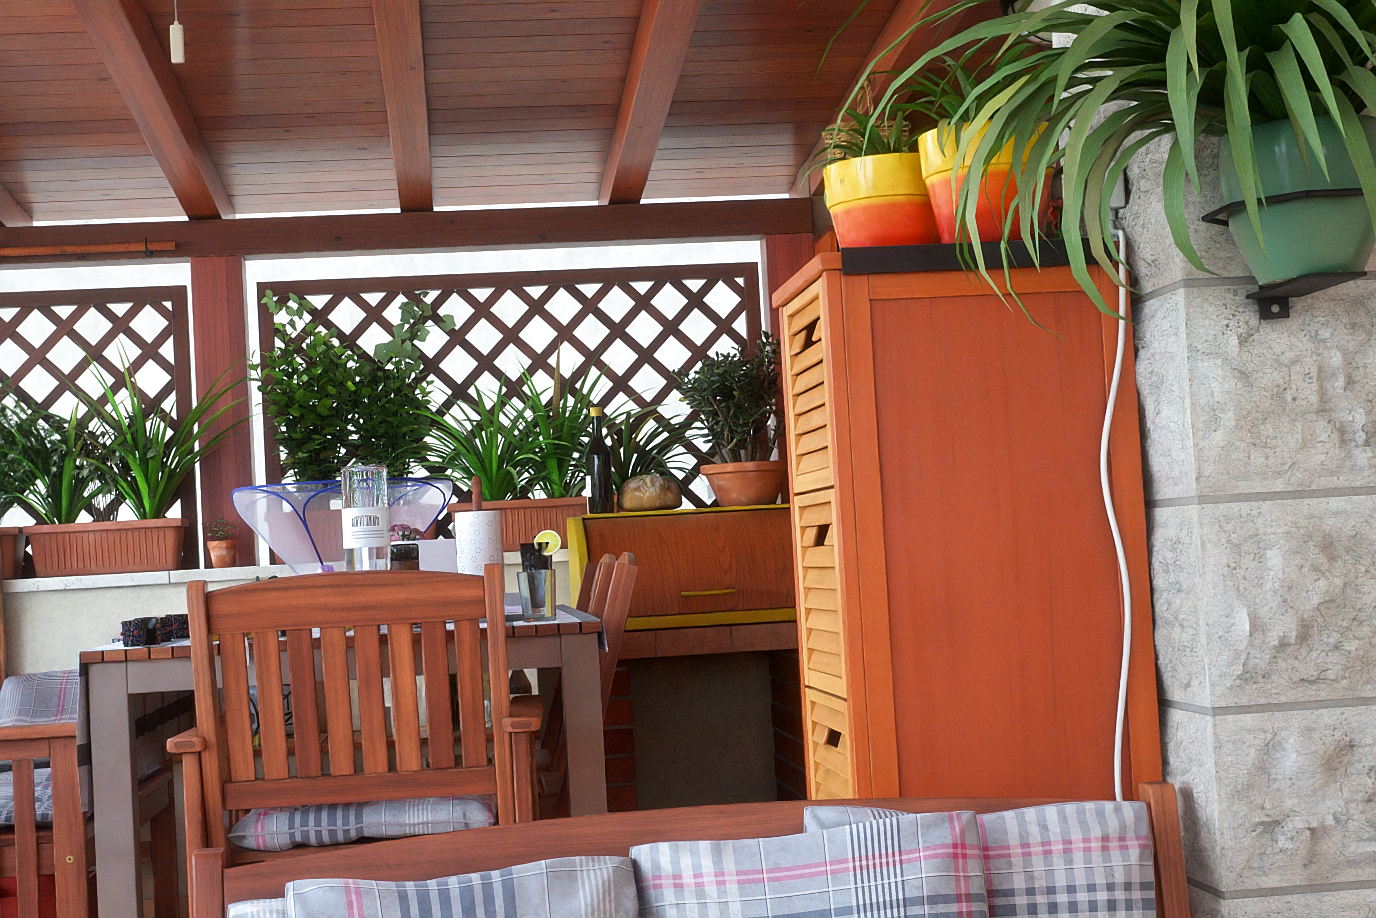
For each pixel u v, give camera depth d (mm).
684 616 5324
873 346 2560
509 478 5886
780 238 6154
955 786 2543
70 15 4649
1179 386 2475
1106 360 2587
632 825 2394
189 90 5222
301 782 3451
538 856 2375
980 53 5342
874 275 2560
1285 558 2439
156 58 4783
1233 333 2453
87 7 4284
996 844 2333
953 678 2549
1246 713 2444
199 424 5938
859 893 2182
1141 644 2573
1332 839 2445
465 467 5927
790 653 5485
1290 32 1985
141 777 4768
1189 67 2194
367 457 5898
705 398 5627
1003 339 2579
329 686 3433
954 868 2198
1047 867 2314
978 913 2188
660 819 2399
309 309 5986
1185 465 2478
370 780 3459
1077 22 2272
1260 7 2185
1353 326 2473
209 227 5971
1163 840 2449
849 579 2536
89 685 3690
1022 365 2580
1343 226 2272
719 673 5875
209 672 3394
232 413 5950
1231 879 2428
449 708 3453
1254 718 2440
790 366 2867
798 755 5441
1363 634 2451
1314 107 2247
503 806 3464
